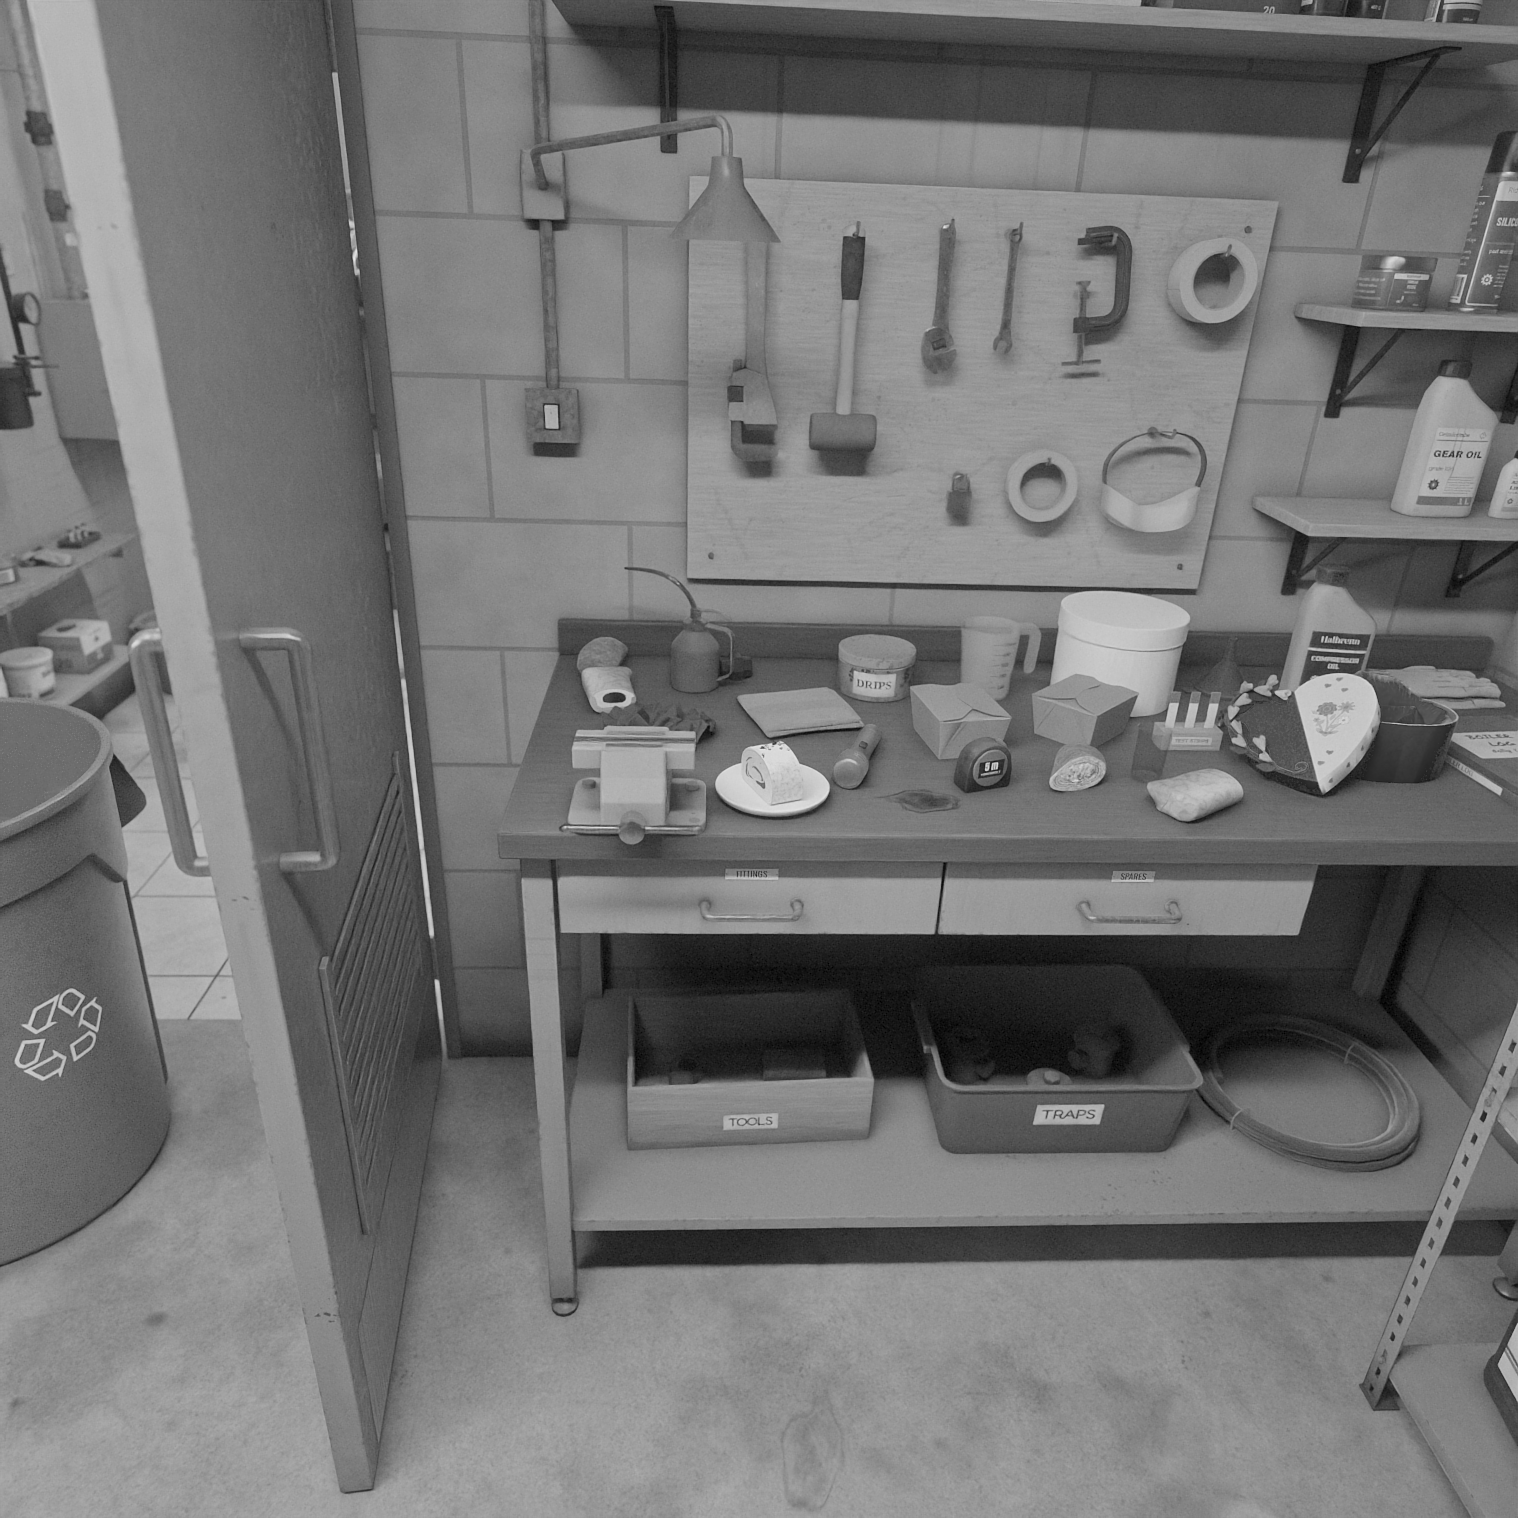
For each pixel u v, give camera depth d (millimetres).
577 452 1787
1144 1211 1747
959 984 2060
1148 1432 1630
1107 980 2073
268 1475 1529
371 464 1732
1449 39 1404
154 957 2571
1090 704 1614
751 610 1915
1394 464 1858
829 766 1551
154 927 2678
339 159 1572
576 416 1724
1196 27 1386
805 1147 1843
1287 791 1531
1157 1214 1746
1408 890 2157
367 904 1561
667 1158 1811
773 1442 1596
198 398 966
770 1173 1790
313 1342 1374
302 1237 1298
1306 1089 2015
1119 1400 1673
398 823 1827
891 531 1846
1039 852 1400
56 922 1695
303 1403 1623
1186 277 1630
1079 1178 1804
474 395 1742
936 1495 1537
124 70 830
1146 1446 1611
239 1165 2022
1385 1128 1932
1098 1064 1994
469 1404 1631
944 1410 1649
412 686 1940
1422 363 1789
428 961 2134
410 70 1552
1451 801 1522
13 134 3237
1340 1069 2068
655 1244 1898
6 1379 1640
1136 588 1931
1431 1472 1591
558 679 1808
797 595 1908
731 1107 1804
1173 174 1653
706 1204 1729
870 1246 1911
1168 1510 1530
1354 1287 1871
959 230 1654
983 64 1581
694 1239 1911
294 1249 1304
